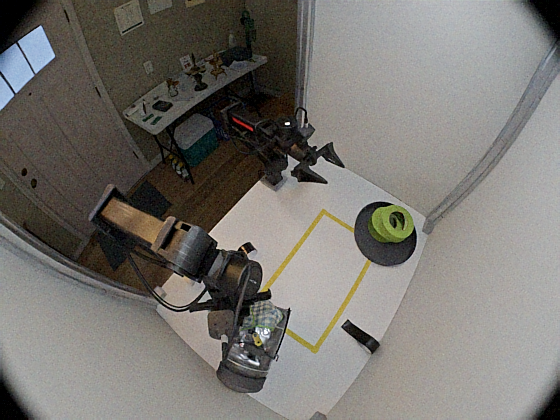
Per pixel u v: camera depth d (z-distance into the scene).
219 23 1.540
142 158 1.795
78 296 0.299
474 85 0.345
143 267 1.494
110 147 1.427
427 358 0.322
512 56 0.182
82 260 1.486
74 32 0.513
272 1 1.426
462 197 0.590
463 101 0.407
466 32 0.244
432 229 0.762
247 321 0.461
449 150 0.553
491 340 0.181
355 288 0.702
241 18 1.534
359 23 0.431
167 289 0.697
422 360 0.333
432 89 0.455
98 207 0.320
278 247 0.777
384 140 0.712
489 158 0.424
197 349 0.602
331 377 0.560
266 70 2.252
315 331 0.637
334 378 0.558
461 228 0.519
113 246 1.563
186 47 1.472
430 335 0.374
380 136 0.711
